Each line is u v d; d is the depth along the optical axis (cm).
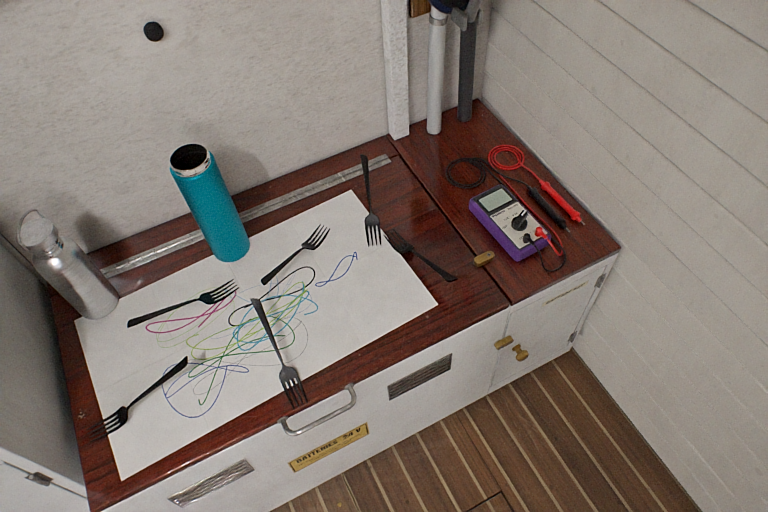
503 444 129.4
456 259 105.3
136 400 89.6
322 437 105.1
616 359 125.0
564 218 109.5
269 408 90.7
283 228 111.9
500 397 135.8
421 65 116.0
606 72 91.4
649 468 124.7
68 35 80.7
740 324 87.4
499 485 124.3
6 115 84.9
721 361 94.7
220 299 102.9
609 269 110.6
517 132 124.4
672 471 123.1
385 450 130.1
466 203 113.0
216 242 102.2
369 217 110.6
